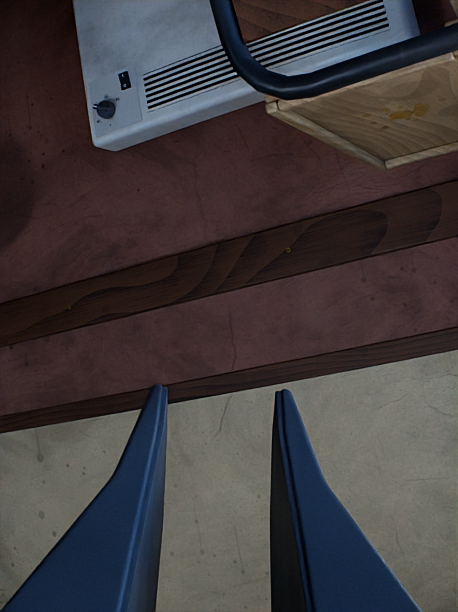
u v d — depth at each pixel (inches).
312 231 59.94
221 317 63.77
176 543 65.52
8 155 73.18
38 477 71.60
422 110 42.84
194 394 64.53
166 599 65.93
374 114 42.41
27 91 72.33
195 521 64.77
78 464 69.69
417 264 57.19
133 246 67.26
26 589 5.25
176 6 61.33
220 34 31.28
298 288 61.05
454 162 56.03
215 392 63.74
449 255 56.20
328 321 60.02
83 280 68.73
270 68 57.82
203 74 60.24
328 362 59.79
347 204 59.42
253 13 30.79
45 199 71.25
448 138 49.02
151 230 66.53
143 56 62.56
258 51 58.22
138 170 67.11
